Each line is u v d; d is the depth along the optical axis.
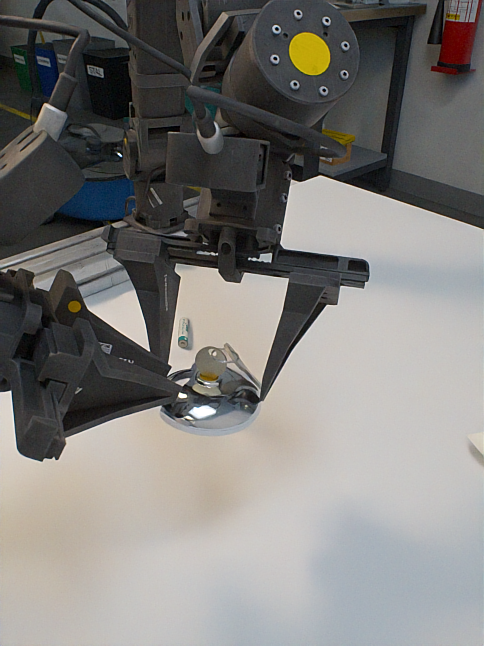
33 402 0.251
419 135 2.788
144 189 0.693
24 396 0.251
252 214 0.345
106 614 0.355
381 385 0.543
